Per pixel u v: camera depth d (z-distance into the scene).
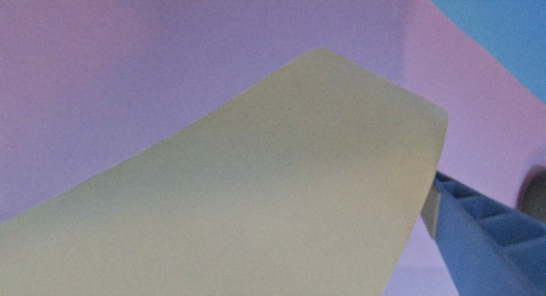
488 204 0.092
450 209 0.089
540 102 0.256
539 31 0.273
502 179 0.224
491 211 0.091
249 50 0.173
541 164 0.243
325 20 0.192
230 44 0.171
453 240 0.086
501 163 0.226
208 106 0.163
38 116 0.152
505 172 0.226
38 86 0.153
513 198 0.225
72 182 0.150
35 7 0.158
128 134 0.155
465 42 0.234
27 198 0.148
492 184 0.219
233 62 0.170
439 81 0.217
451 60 0.225
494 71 0.241
